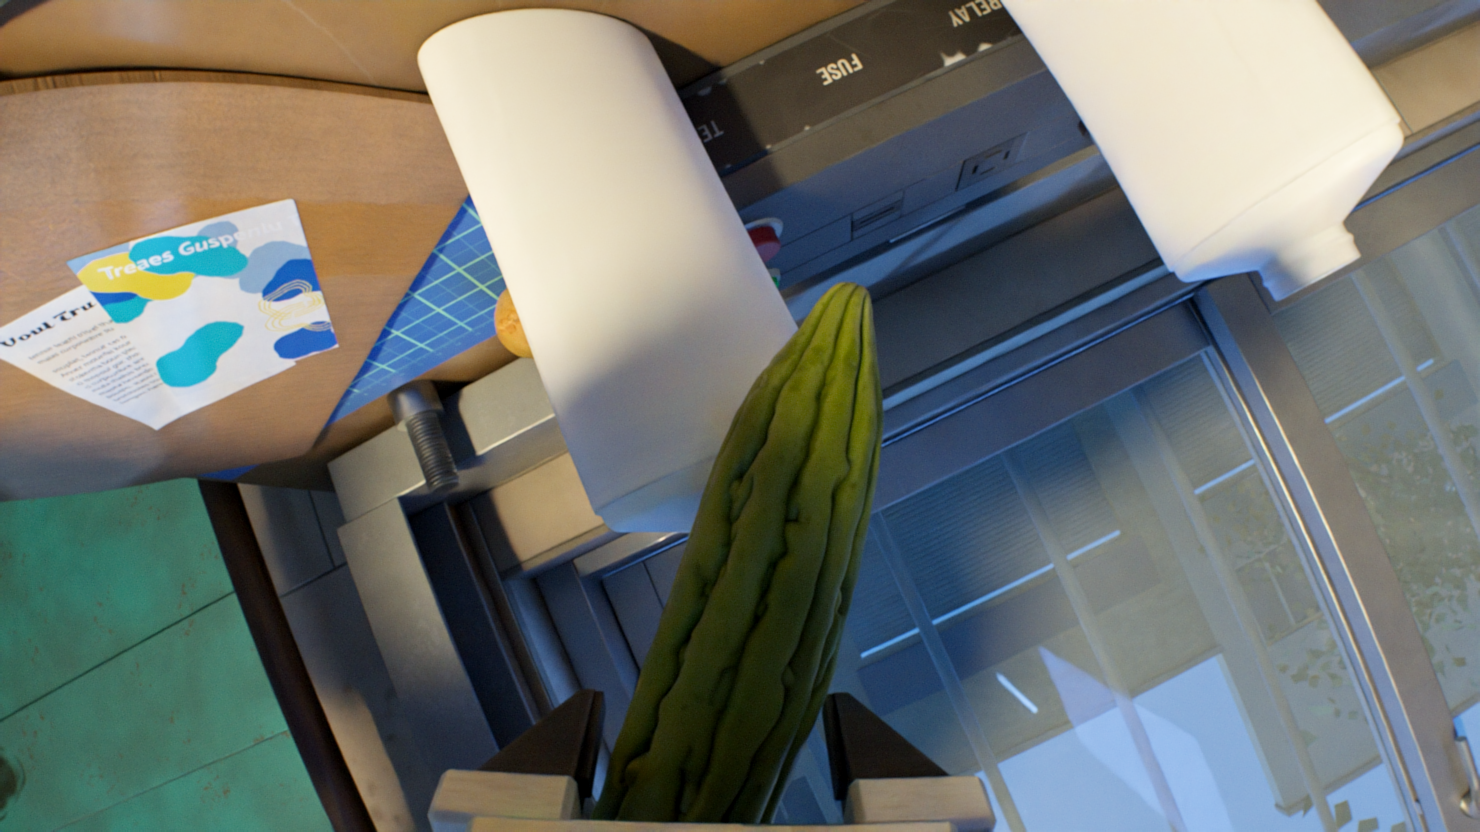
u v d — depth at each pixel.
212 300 0.272
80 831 0.787
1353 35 0.409
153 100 0.179
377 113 0.229
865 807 0.126
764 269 0.239
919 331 0.522
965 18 0.279
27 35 0.148
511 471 0.539
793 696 0.141
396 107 0.231
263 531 0.587
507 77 0.212
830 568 0.143
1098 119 0.232
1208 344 0.586
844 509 0.145
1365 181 0.172
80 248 0.213
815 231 0.336
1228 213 0.198
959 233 0.466
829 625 0.144
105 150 0.184
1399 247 0.534
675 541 0.650
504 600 0.548
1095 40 0.216
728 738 0.137
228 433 0.380
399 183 0.266
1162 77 0.200
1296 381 0.538
